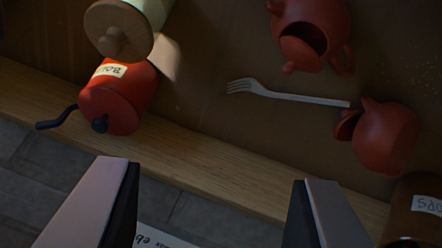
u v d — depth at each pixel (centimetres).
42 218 74.2
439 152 70.0
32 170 78.0
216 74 73.2
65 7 73.6
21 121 80.1
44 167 78.5
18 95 81.8
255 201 77.4
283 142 78.3
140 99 73.1
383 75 64.4
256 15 64.3
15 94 81.8
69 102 82.4
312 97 69.6
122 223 8.9
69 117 80.9
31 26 78.5
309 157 78.8
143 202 77.6
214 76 73.6
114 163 10.5
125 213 9.2
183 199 78.7
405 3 57.1
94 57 78.7
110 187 9.7
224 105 76.9
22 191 76.0
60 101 82.3
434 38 58.8
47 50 81.0
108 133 77.3
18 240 72.1
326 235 8.9
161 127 82.2
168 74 76.2
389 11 58.3
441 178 71.9
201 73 74.0
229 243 75.9
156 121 82.6
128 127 74.4
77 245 8.0
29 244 72.0
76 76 83.1
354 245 8.7
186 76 75.3
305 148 77.7
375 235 77.1
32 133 81.3
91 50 77.9
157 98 80.6
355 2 58.9
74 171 78.8
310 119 73.4
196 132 82.5
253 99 74.2
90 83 72.8
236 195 77.6
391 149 62.3
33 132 81.4
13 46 83.0
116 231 8.6
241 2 63.7
